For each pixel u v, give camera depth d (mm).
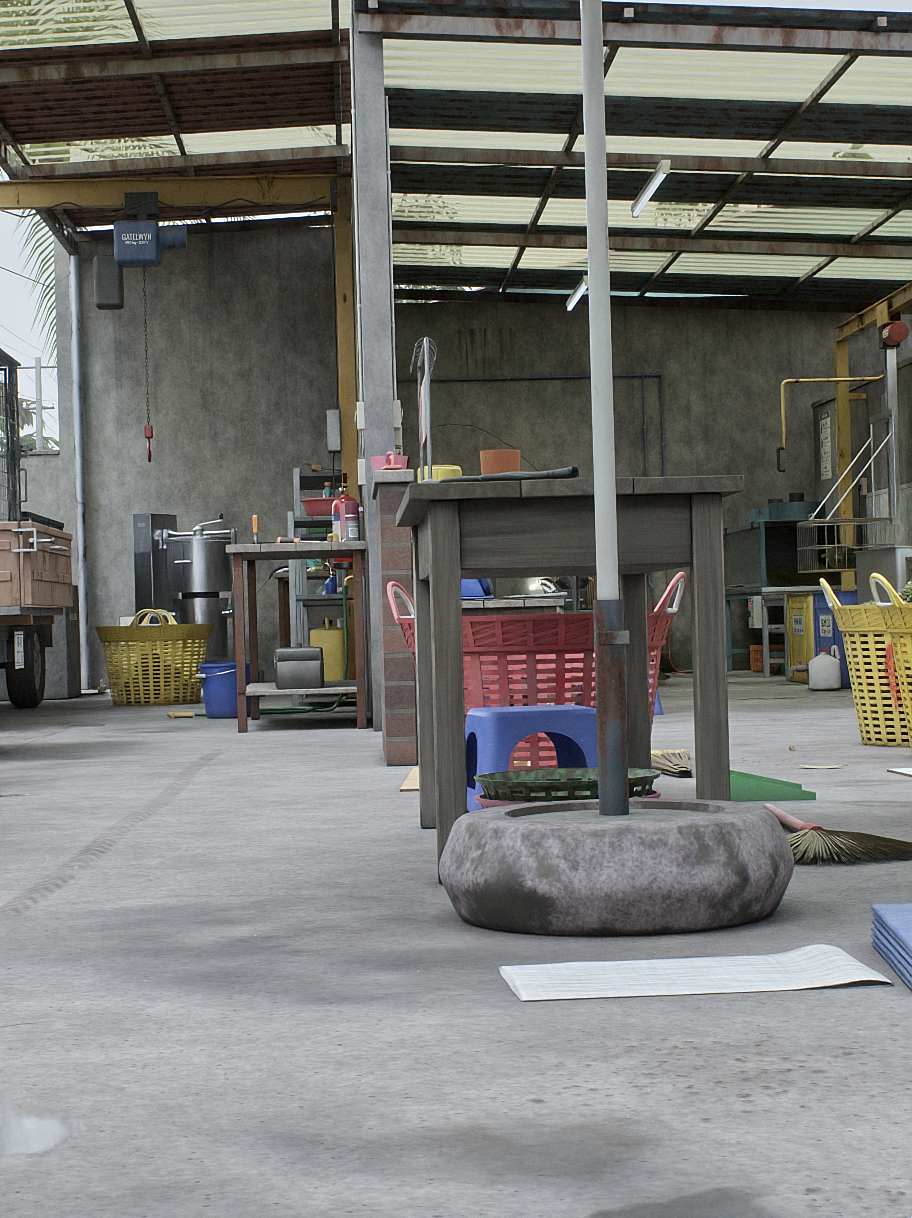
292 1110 2198
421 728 5079
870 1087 2229
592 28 3541
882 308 14041
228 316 17151
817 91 10644
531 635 5377
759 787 5563
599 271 3539
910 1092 2201
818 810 5264
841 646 12840
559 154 12052
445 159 12024
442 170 12874
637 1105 2177
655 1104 2179
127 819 5551
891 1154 1955
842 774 6363
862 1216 1759
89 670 16989
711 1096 2208
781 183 13008
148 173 15298
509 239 14642
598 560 3545
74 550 17088
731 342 17326
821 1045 2449
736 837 3352
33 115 13329
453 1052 2468
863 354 17372
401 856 4510
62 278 17095
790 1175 1893
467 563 4022
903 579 11678
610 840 3295
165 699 13300
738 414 17325
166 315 17129
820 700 11370
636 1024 2604
